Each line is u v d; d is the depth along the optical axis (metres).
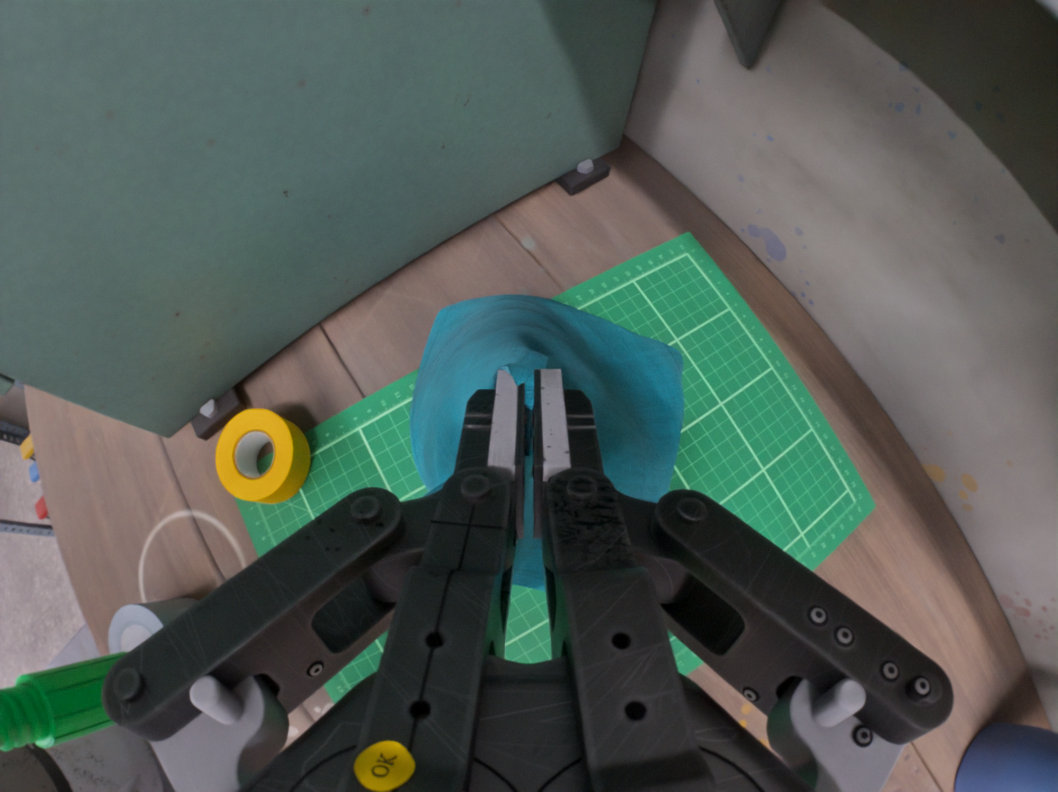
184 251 0.158
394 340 0.281
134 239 0.134
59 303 0.123
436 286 0.293
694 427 0.268
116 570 0.224
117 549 0.229
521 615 0.233
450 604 0.054
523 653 0.226
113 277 0.137
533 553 0.186
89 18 0.064
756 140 0.250
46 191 0.091
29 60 0.058
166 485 0.245
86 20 0.063
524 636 0.229
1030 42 0.082
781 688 0.059
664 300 0.293
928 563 0.247
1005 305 0.162
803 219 0.259
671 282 0.298
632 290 0.294
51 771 0.138
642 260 0.302
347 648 0.069
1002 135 0.119
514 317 0.195
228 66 0.110
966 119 0.131
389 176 0.210
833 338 0.297
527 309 0.218
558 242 0.308
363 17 0.128
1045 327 0.144
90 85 0.079
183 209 0.142
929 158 0.160
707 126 0.276
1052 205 0.113
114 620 0.172
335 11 0.119
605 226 0.314
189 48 0.095
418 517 0.078
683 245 0.308
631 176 0.330
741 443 0.266
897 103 0.157
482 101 0.204
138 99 0.096
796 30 0.175
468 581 0.057
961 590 0.240
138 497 0.241
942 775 0.193
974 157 0.138
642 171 0.333
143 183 0.120
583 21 0.190
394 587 0.075
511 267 0.300
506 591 0.081
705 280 0.300
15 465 1.033
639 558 0.073
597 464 0.089
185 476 0.248
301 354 0.277
